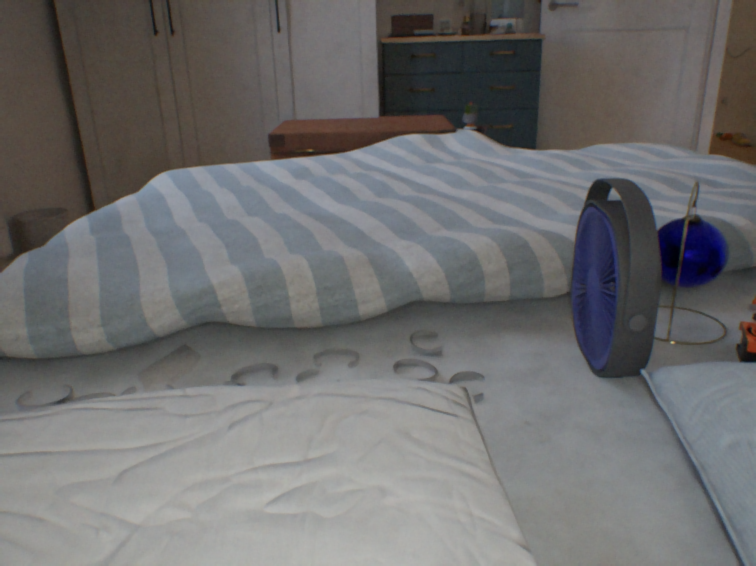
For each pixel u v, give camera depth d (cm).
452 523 36.3
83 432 43.7
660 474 59.0
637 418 67.8
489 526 37.4
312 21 296.7
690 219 83.8
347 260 88.9
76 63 301.2
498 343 85.4
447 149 177.3
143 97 308.0
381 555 32.6
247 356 83.7
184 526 34.3
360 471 39.6
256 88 307.2
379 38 356.2
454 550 33.9
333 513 35.4
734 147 513.5
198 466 39.3
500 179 141.2
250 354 84.3
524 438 64.9
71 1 292.2
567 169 149.3
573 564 49.2
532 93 321.0
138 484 37.9
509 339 86.4
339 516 35.1
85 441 42.5
